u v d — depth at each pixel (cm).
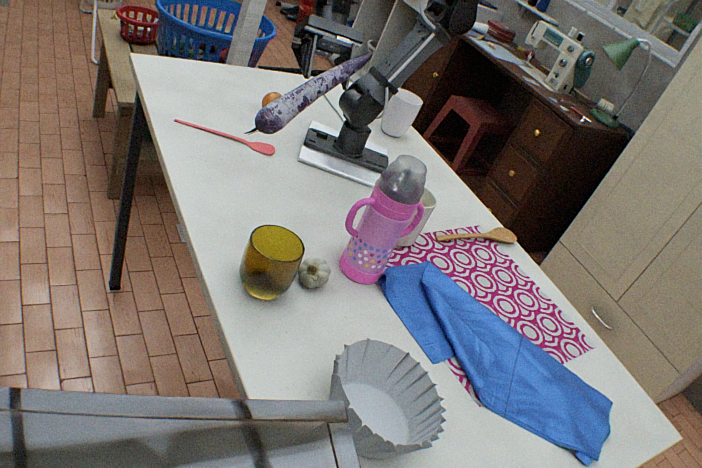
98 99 224.5
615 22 255.0
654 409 87.8
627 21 250.1
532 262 111.5
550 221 259.1
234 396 149.6
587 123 220.6
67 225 175.5
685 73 186.5
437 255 100.4
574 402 79.3
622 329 212.1
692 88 184.6
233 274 77.8
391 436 65.6
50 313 147.2
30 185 183.1
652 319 201.0
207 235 82.2
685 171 188.7
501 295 97.8
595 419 78.4
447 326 83.3
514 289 100.9
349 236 95.2
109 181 189.3
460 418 71.7
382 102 107.6
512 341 86.6
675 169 192.0
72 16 302.4
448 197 120.1
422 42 102.3
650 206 201.2
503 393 77.9
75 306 152.4
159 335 156.1
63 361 137.5
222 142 104.3
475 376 76.7
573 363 89.9
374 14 353.2
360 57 85.0
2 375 127.5
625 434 80.3
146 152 187.9
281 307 76.2
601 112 234.9
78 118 225.0
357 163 114.3
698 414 219.1
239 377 65.0
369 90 105.1
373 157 117.7
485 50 255.1
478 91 299.4
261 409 35.7
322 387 67.9
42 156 197.4
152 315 160.7
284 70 305.7
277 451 33.7
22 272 153.9
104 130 224.8
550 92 238.2
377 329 79.6
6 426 28.3
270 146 108.7
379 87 105.0
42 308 147.4
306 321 75.8
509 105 311.6
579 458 72.4
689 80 185.2
